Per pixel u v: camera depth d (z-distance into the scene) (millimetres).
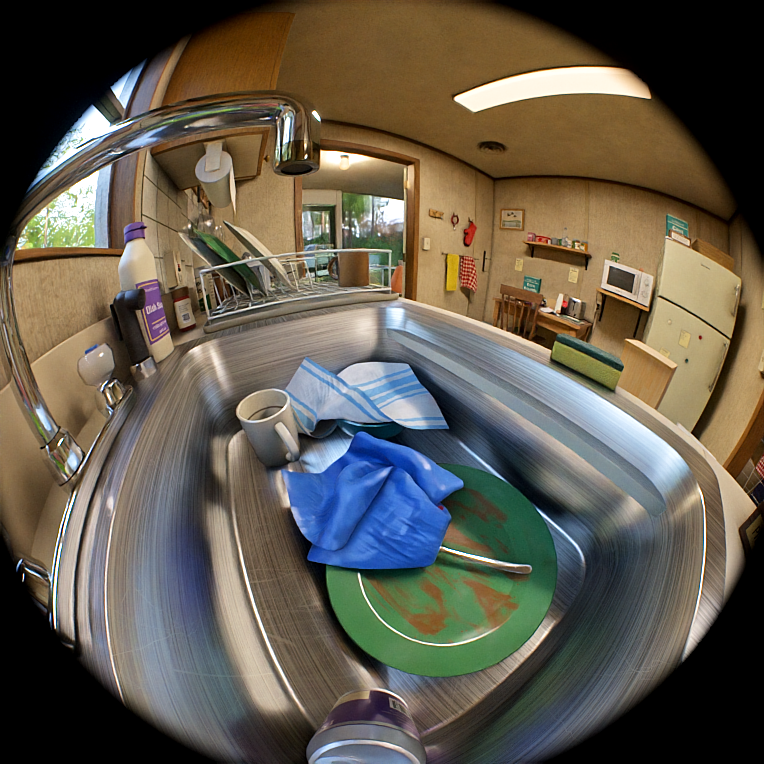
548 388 217
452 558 202
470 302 2582
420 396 364
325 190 2635
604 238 1122
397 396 370
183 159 238
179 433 185
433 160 1431
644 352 557
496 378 274
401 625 138
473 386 320
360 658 112
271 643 113
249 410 315
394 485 226
